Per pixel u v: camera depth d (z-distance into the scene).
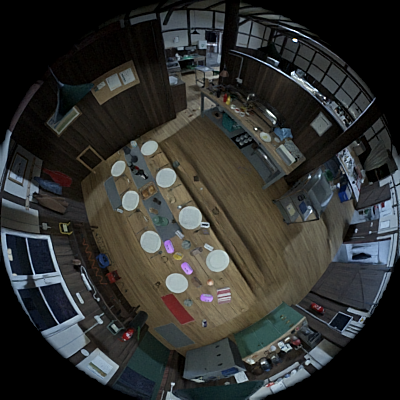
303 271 1.970
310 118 1.101
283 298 1.855
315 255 2.033
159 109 2.279
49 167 1.277
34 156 0.769
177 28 1.170
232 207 2.298
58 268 0.873
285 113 1.460
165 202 1.542
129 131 2.343
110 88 1.166
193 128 2.698
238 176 2.428
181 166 1.973
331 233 2.124
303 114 1.168
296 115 1.297
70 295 0.794
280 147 1.555
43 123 0.580
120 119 1.915
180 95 2.358
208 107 2.887
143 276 2.020
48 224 1.011
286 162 1.538
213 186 2.383
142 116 2.198
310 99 0.872
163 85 1.740
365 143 1.833
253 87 1.586
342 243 2.029
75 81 0.548
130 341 1.028
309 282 1.887
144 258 1.672
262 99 1.538
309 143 1.400
